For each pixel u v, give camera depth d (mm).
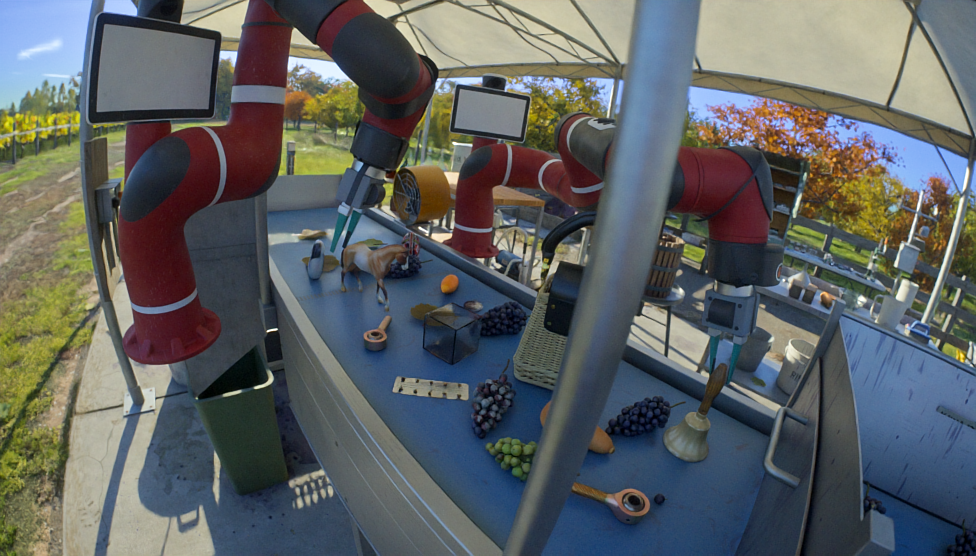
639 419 534
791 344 1879
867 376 442
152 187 379
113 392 1187
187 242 729
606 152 498
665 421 535
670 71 110
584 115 696
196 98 476
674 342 2847
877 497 362
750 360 1952
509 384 571
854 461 180
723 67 2385
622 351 147
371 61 383
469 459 458
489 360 695
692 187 393
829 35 1395
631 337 2842
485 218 1249
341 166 9628
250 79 516
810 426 334
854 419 222
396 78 402
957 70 903
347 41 367
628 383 680
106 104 311
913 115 1445
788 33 1594
